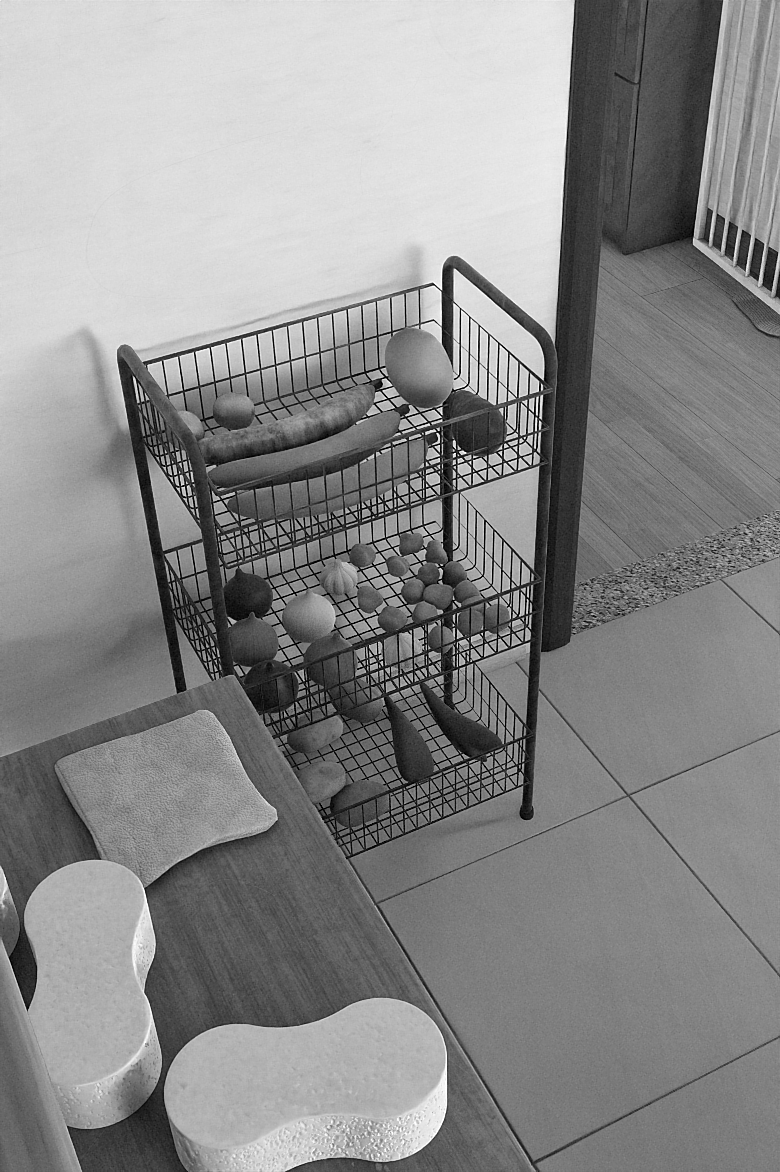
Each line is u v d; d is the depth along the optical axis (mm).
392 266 1895
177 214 1707
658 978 1998
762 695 2416
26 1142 281
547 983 1997
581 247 2005
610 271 3568
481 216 1913
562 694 2432
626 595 2623
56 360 1748
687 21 3297
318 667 1851
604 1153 1805
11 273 1655
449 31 1731
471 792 2134
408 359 1824
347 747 2213
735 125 3449
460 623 1945
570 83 1854
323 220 1805
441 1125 907
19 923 1037
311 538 1650
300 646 2239
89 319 1736
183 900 1047
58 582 1948
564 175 1937
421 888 2128
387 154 1791
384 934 1019
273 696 1817
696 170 3572
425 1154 893
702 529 2765
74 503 1884
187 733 1158
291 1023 966
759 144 3391
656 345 3291
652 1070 1891
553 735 2360
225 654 1713
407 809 2044
